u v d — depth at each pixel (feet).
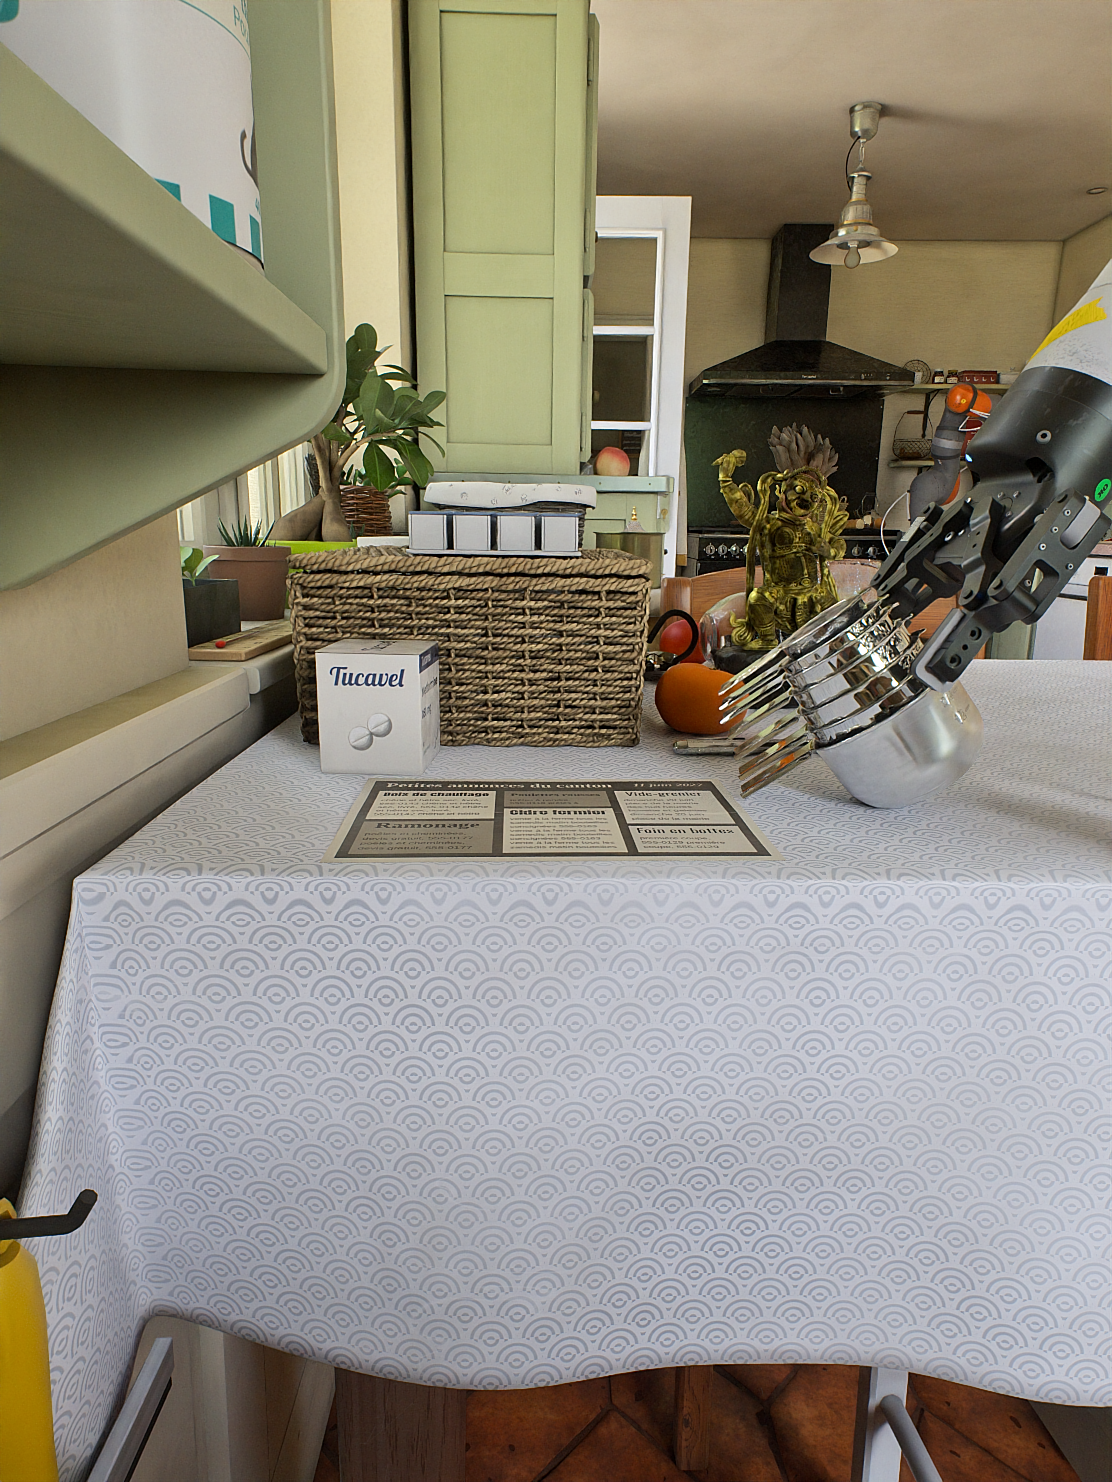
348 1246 1.449
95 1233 1.326
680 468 12.871
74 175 0.547
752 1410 3.327
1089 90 11.380
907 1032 1.390
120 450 1.189
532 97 5.247
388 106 5.018
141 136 0.800
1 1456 1.039
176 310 0.832
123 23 0.780
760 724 2.392
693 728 2.229
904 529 18.216
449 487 4.505
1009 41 10.252
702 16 9.757
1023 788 1.834
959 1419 3.321
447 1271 1.435
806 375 15.991
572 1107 1.400
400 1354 1.471
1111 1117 1.402
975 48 10.389
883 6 9.571
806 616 2.595
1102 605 3.809
